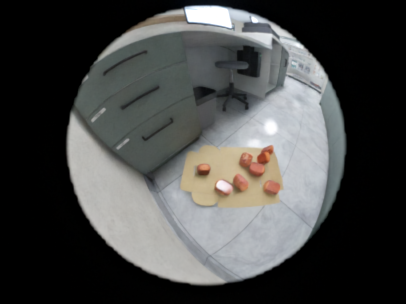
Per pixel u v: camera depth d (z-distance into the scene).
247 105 0.933
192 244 0.324
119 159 0.354
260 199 0.440
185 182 0.517
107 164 0.240
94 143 0.202
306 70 1.616
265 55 0.674
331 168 0.341
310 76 1.740
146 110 0.327
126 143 0.332
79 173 0.088
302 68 1.720
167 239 0.244
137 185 0.381
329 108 0.551
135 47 0.146
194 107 0.486
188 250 0.261
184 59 0.290
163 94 0.338
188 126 0.538
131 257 0.067
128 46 0.127
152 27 0.318
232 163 0.608
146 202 0.348
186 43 0.457
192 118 0.523
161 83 0.303
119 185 0.247
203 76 1.055
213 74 1.121
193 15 0.263
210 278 0.126
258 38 0.547
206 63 0.947
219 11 0.279
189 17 0.268
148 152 0.444
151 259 0.104
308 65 1.482
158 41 0.178
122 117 0.268
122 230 0.119
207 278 0.122
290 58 1.961
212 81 1.191
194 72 0.946
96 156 0.191
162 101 0.354
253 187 0.492
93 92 0.133
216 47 0.842
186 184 0.512
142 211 0.270
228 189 0.461
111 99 0.201
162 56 0.231
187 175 0.544
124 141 0.321
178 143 0.560
